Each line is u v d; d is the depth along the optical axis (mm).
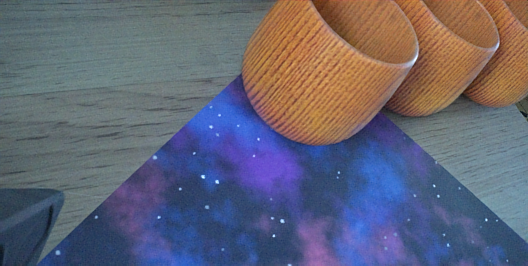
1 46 311
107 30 353
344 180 373
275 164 354
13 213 116
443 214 400
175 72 360
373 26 374
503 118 512
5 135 283
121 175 302
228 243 308
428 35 382
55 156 290
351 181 376
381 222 368
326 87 323
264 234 322
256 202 331
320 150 378
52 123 300
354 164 386
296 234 332
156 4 386
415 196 396
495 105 484
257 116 369
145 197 300
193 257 294
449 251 382
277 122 345
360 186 377
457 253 385
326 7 376
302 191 352
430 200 401
